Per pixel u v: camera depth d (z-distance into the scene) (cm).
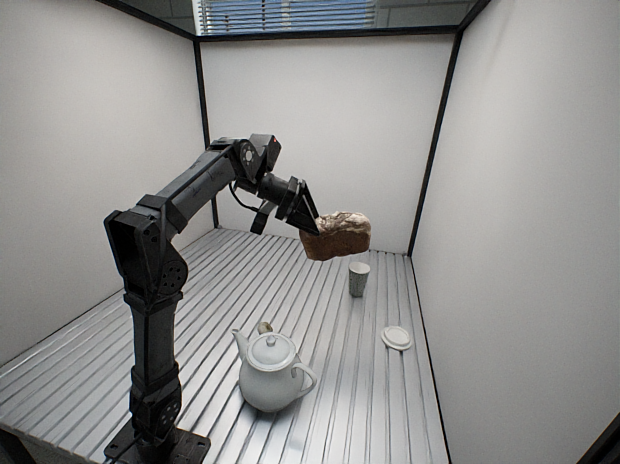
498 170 49.3
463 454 46.9
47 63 67.6
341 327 83.5
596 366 24.4
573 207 29.9
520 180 41.4
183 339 77.0
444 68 97.0
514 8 52.9
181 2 175.4
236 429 55.4
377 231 128.9
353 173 120.9
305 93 112.8
